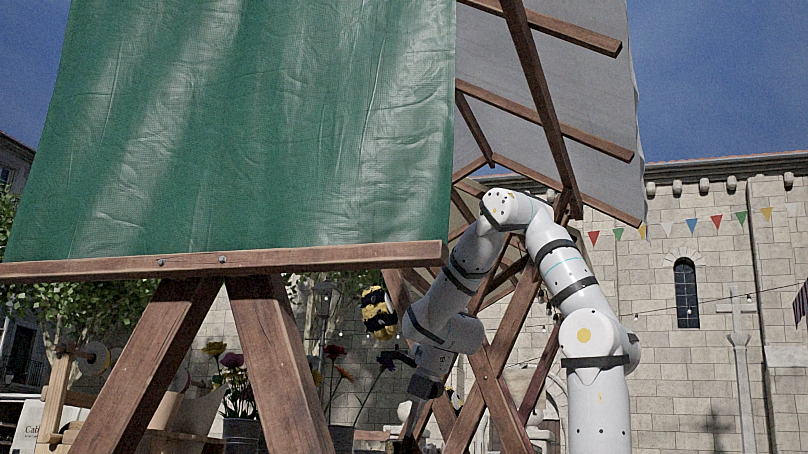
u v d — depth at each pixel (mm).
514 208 1772
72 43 1802
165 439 1687
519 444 3541
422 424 3946
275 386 1368
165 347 1474
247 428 2252
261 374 1385
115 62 1704
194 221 1502
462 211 4836
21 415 11819
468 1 2543
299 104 1500
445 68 1446
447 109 1422
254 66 1572
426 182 1386
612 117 2894
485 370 3712
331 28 1543
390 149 1403
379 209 1372
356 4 1548
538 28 2433
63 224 1585
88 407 1827
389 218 1369
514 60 2897
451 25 1470
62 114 1704
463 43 3047
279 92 1524
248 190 1478
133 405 1451
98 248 1542
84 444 1456
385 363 2416
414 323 1927
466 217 4937
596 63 2567
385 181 1386
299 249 1363
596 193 3826
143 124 1618
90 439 1455
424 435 13145
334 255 1335
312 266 1358
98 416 1467
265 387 1374
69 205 1601
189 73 1646
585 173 3624
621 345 1546
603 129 3048
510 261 5840
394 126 1416
